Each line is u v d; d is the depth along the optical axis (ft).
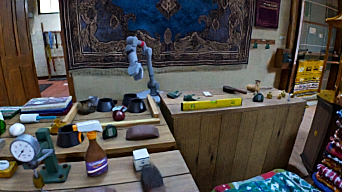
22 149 1.496
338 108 4.344
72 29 7.027
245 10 8.396
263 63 9.782
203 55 8.660
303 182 2.051
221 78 9.461
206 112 3.720
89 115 3.743
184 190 1.973
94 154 2.064
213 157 4.162
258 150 4.459
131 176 2.175
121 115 3.387
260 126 4.207
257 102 4.228
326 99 4.855
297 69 9.628
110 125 2.862
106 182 2.063
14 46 8.427
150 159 2.499
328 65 11.089
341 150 2.017
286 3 8.959
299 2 8.475
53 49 18.347
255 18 8.660
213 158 4.172
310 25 9.724
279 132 4.445
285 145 4.678
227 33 8.592
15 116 3.580
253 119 4.082
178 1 7.608
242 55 9.105
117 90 8.394
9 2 7.652
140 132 2.860
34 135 2.885
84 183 2.026
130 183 2.064
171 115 3.569
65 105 3.681
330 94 5.361
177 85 9.011
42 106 3.533
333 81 11.088
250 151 4.397
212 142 4.010
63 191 1.883
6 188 1.791
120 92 8.457
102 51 7.590
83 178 2.103
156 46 8.068
